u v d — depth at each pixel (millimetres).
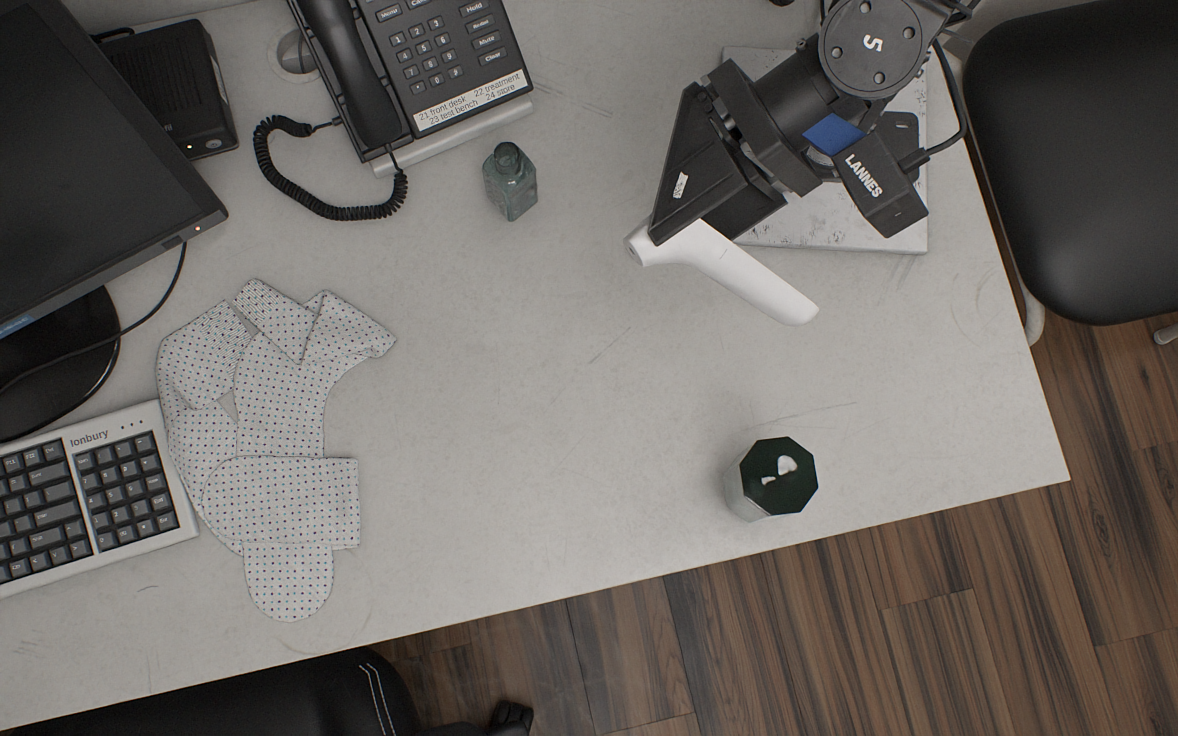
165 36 1073
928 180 1107
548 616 1728
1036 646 1727
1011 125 1392
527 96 1100
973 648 1725
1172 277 1358
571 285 1082
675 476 1047
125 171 885
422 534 1034
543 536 1034
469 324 1073
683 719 1700
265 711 1178
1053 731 1702
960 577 1746
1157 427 1796
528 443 1051
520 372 1064
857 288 1084
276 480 1035
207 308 1074
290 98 1117
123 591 1021
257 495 1032
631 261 1087
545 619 1727
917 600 1739
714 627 1727
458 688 1706
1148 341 1824
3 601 1018
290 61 1159
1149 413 1800
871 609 1735
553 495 1042
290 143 1107
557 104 1118
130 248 968
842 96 687
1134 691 1715
